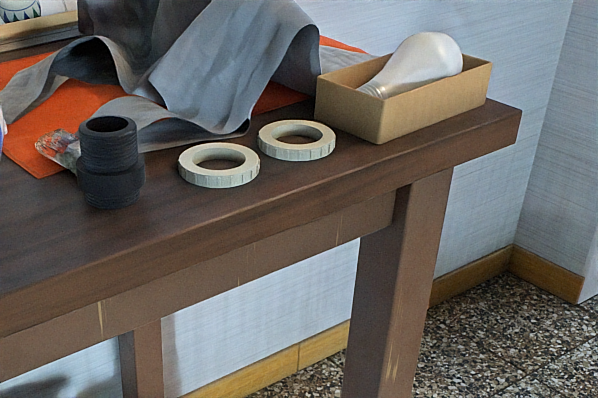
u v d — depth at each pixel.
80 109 0.729
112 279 0.539
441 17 1.519
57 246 0.540
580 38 1.740
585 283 1.949
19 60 0.838
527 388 1.738
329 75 0.688
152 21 0.842
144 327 1.347
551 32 1.734
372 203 0.735
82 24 0.878
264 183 0.608
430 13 1.497
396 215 0.758
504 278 2.078
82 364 1.431
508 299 2.003
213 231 0.571
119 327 0.632
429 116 0.680
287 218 0.607
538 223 1.987
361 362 0.878
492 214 1.950
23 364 0.596
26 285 0.504
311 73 0.696
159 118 0.641
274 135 0.669
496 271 2.073
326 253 1.665
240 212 0.577
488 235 1.986
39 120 0.710
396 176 0.656
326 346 1.809
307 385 1.759
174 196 0.594
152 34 0.796
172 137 0.673
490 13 1.592
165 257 0.557
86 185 0.570
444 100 0.683
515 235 2.053
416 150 0.655
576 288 1.954
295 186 0.603
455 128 0.682
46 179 0.620
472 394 1.726
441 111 0.687
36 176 0.623
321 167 0.628
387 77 0.673
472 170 1.815
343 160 0.637
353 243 1.699
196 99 0.697
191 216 0.570
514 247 2.058
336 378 1.776
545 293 2.021
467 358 1.823
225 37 0.673
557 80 1.815
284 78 0.731
